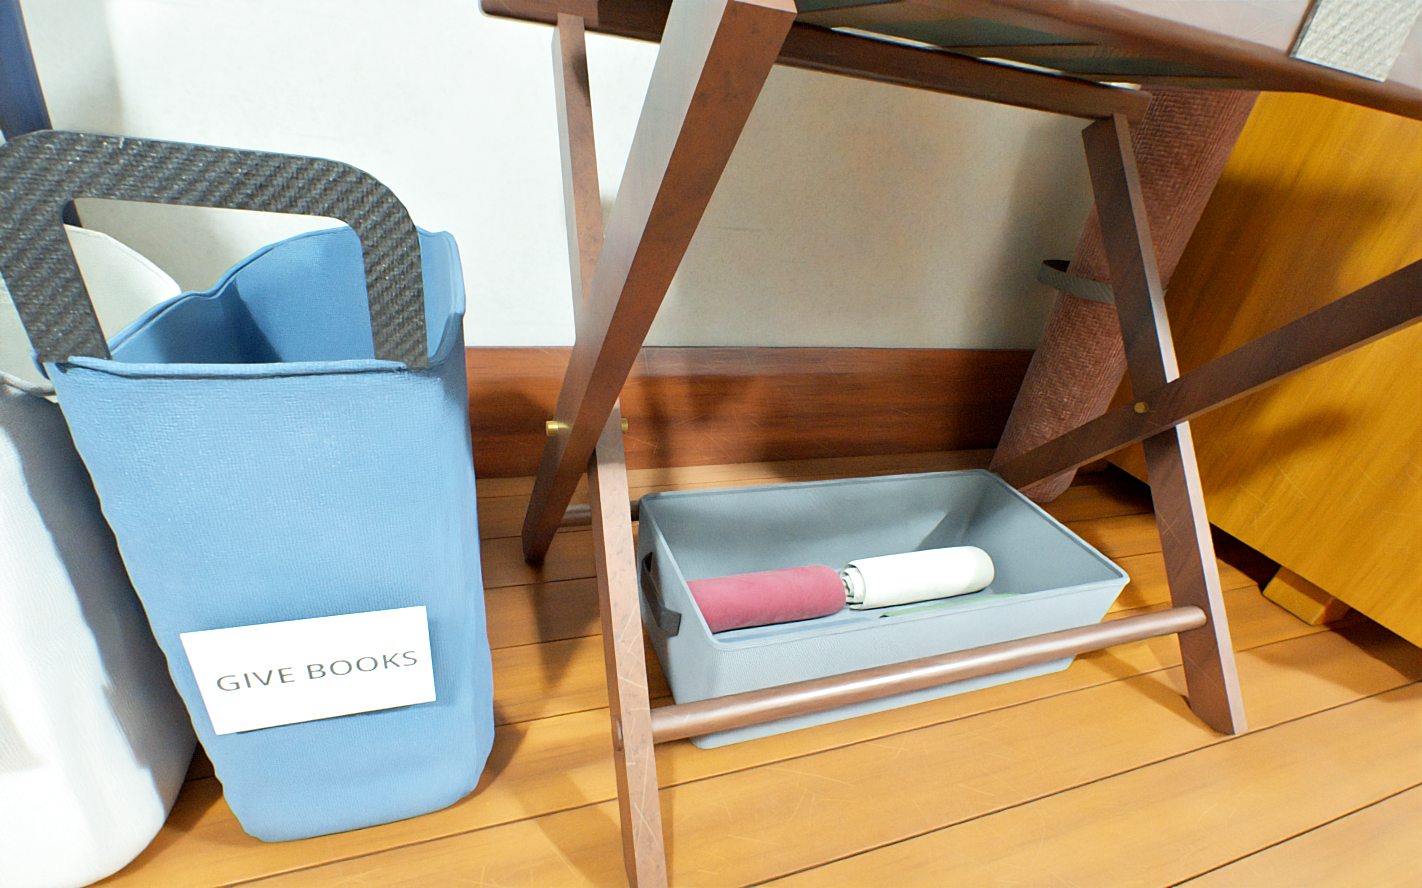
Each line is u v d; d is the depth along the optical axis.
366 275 0.250
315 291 0.499
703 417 0.878
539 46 0.622
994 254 0.916
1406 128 0.645
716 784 0.495
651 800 0.411
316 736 0.357
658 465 0.895
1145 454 0.650
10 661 0.290
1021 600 0.545
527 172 0.675
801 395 0.911
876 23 0.477
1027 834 0.489
